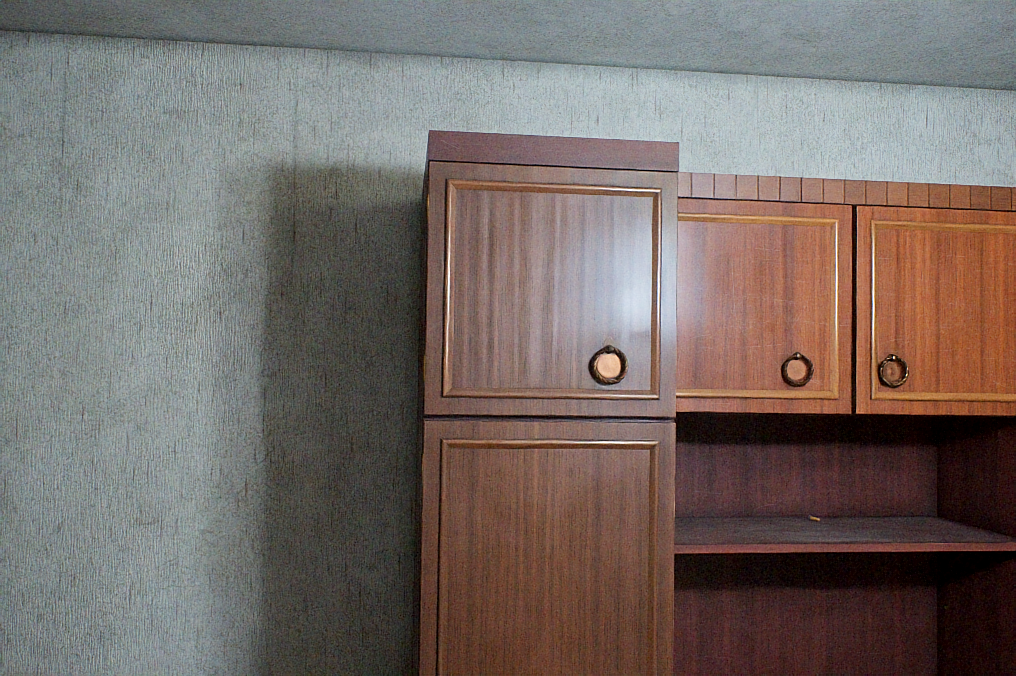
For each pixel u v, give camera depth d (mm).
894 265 1888
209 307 2111
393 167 2175
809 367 1847
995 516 2070
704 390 1826
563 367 1566
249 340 2120
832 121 2318
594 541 1562
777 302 1853
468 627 1531
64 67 2088
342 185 2158
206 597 2088
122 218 2093
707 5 1867
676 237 1599
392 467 2151
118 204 2093
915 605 2279
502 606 1539
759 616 2228
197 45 2127
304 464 2126
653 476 1575
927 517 2267
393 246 2168
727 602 2219
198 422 2099
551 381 1562
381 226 2166
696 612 2209
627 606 1566
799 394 1847
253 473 2111
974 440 2152
